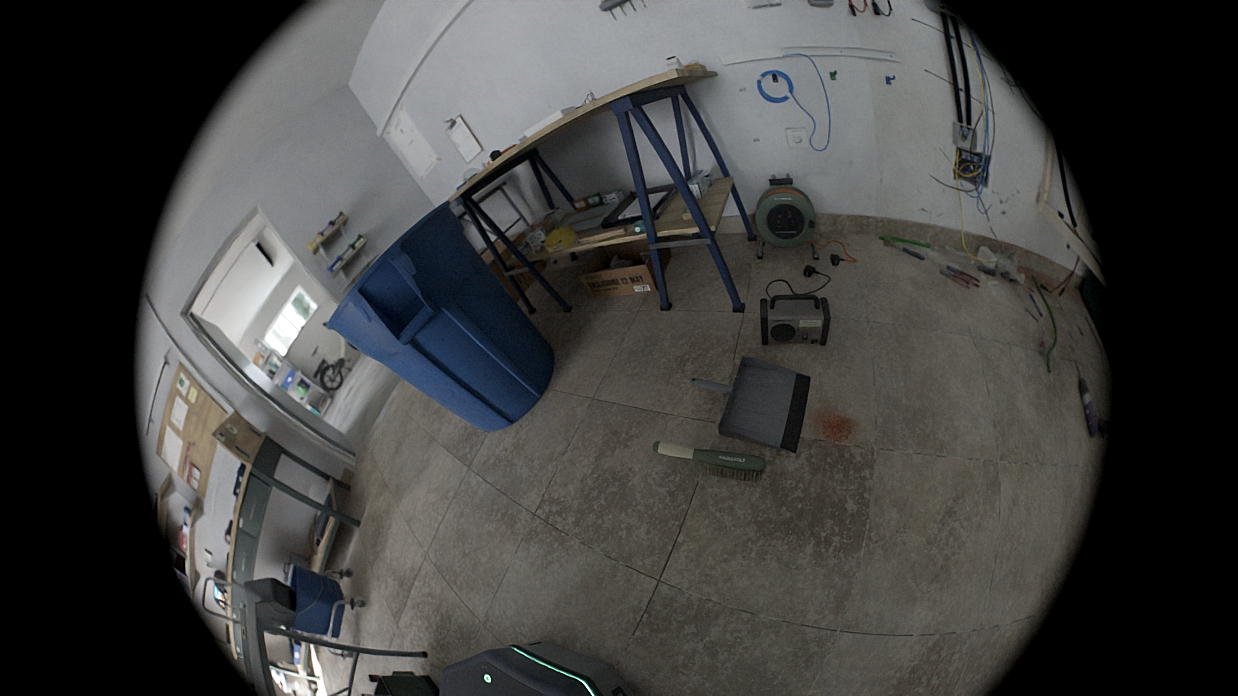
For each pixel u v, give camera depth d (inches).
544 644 19.13
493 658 13.80
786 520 21.18
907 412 20.39
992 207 14.28
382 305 23.01
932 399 19.27
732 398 30.87
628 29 23.11
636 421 34.59
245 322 74.97
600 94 35.50
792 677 11.78
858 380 25.16
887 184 27.27
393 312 24.14
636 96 19.73
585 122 41.44
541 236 48.49
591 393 40.43
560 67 31.60
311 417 64.09
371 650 15.07
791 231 36.91
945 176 18.49
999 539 7.09
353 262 56.99
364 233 57.64
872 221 33.83
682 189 26.53
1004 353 14.52
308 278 128.11
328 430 68.26
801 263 38.89
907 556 13.34
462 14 19.07
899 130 18.80
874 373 24.57
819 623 14.10
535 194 61.28
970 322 19.52
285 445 41.81
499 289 37.23
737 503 24.16
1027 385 10.57
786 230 37.22
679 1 16.65
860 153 26.23
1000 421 12.45
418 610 27.34
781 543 20.15
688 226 32.00
